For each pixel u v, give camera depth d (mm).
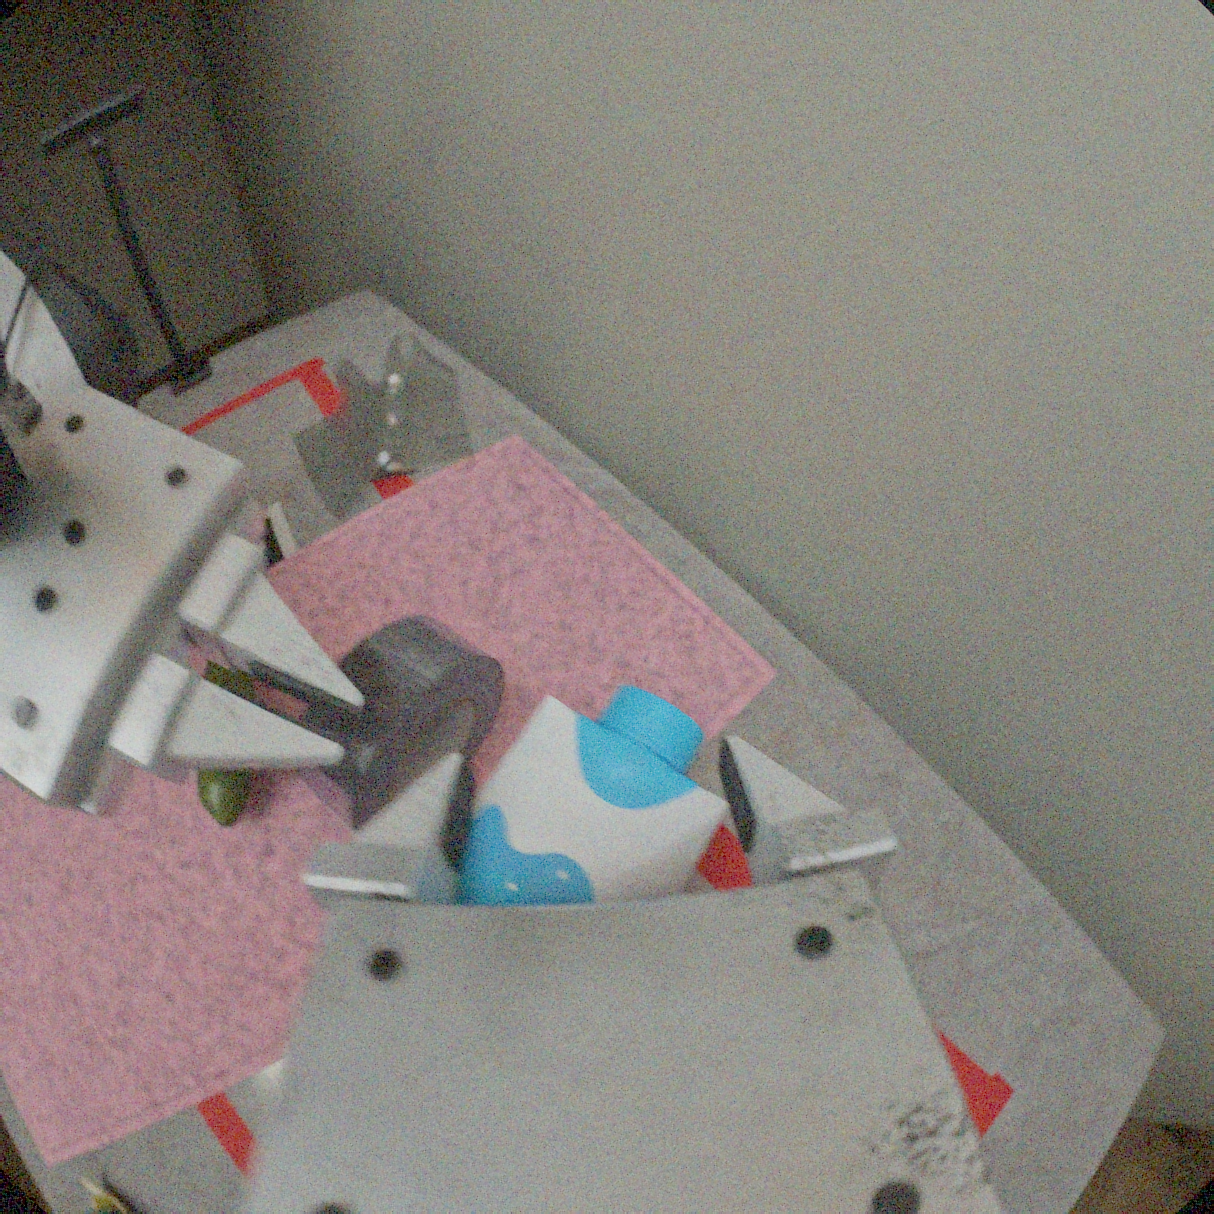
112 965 161
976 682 311
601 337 427
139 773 235
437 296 614
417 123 406
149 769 74
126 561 81
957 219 168
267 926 203
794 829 90
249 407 454
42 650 63
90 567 75
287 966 193
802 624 438
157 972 169
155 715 78
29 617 63
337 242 798
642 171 282
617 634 326
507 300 499
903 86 138
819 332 271
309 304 1256
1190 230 81
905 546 309
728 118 214
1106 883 259
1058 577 225
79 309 124
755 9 149
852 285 235
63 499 75
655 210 298
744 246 270
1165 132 62
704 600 351
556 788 120
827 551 369
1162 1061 203
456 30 276
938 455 255
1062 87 85
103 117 184
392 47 337
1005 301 175
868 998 52
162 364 1800
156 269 1463
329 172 645
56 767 57
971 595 283
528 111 305
